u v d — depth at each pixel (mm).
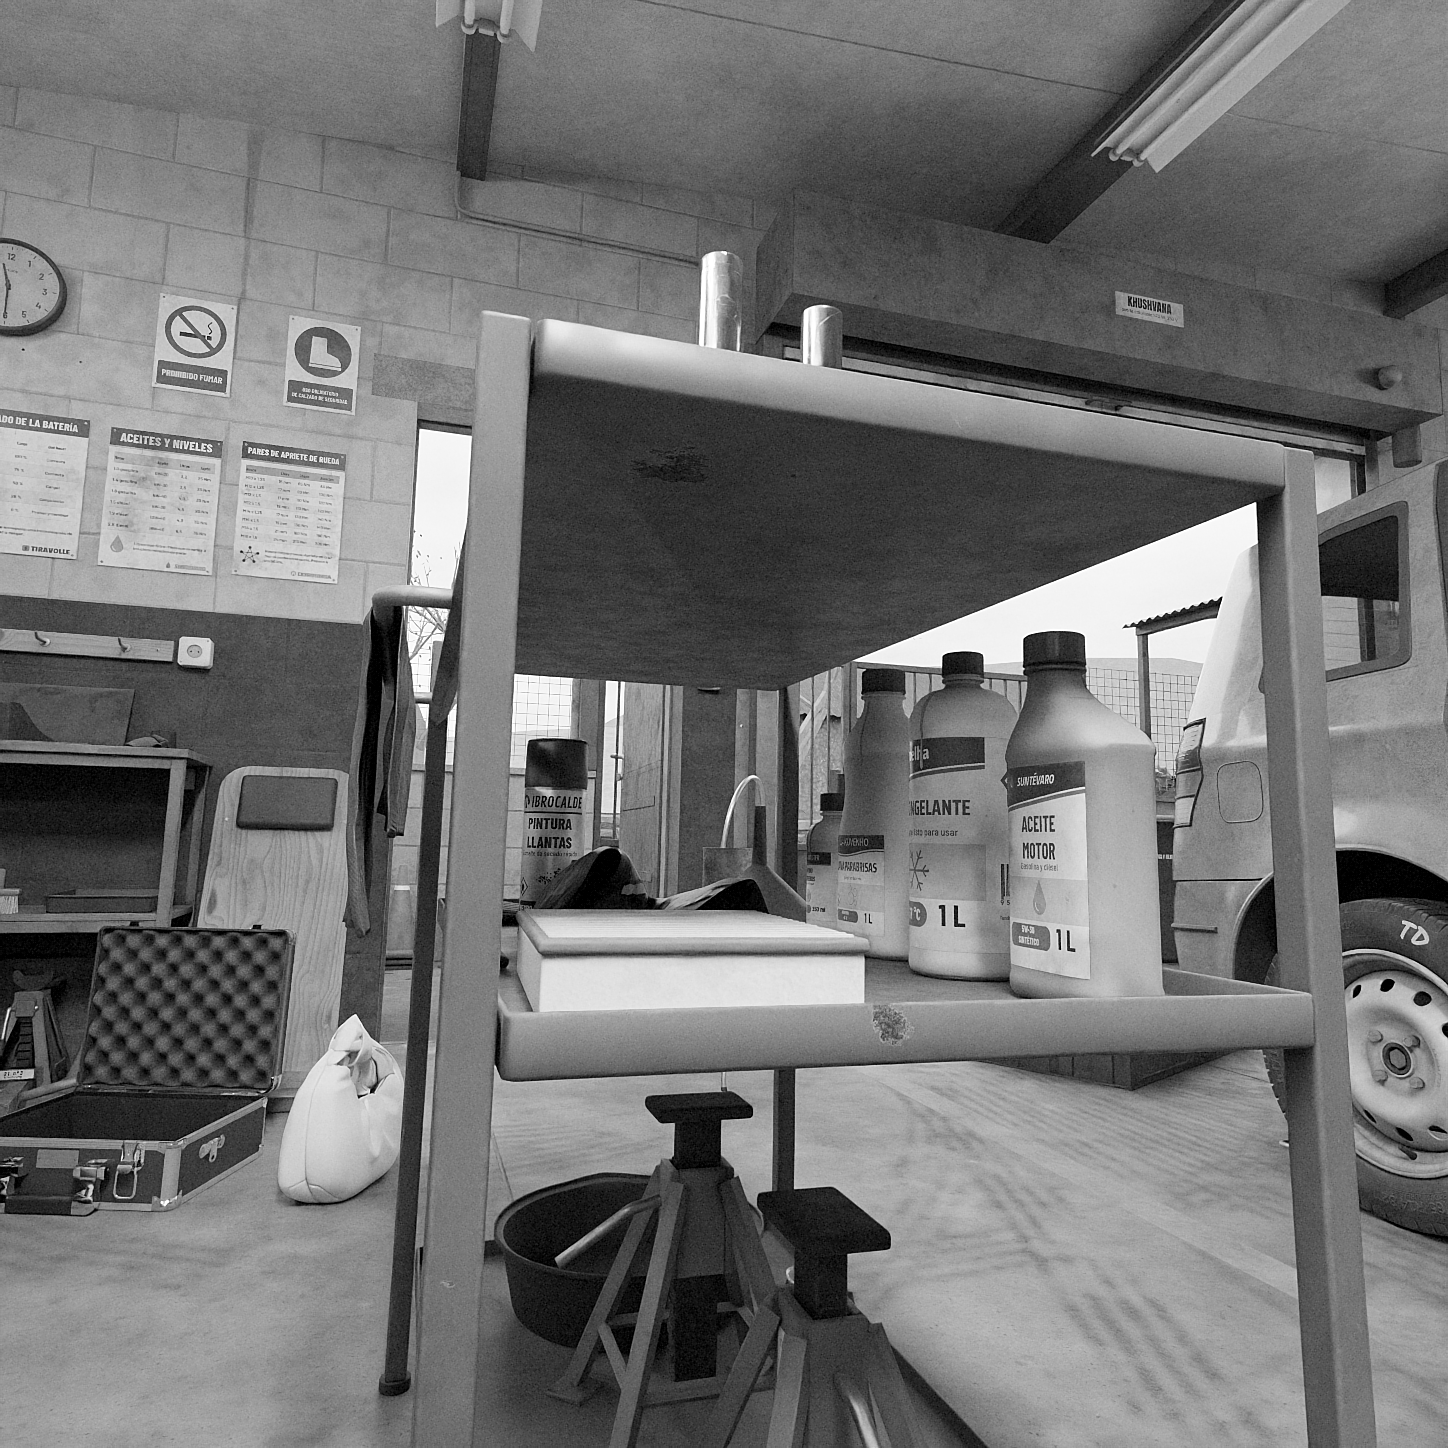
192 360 3087
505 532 479
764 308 3580
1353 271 4527
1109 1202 1895
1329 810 607
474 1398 432
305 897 2860
